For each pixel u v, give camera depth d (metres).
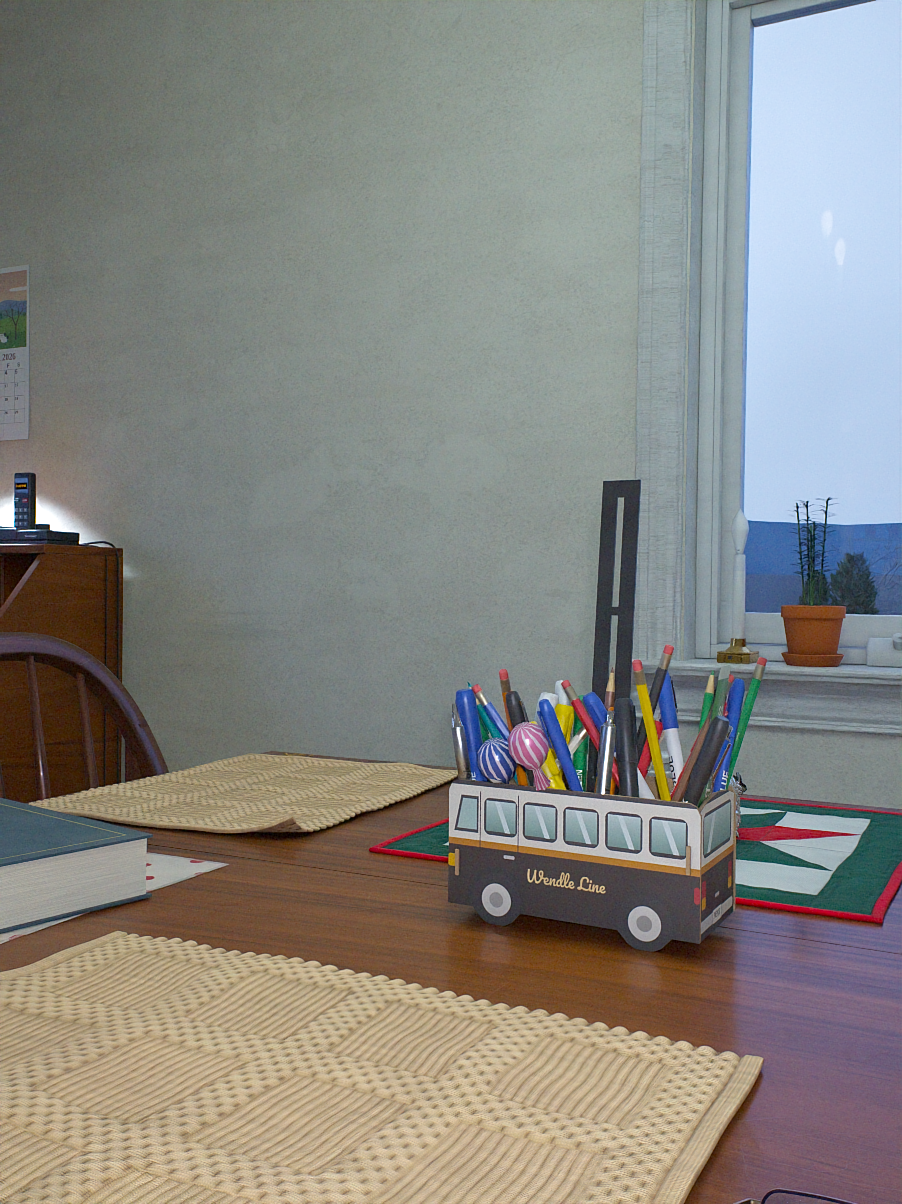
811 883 0.973
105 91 2.766
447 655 2.357
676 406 2.128
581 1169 0.490
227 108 2.603
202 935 0.819
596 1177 0.481
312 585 2.507
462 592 2.341
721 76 2.177
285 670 2.540
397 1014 0.662
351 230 2.457
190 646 2.661
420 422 2.383
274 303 2.548
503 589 2.299
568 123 2.232
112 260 2.761
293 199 2.524
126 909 0.883
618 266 2.187
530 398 2.270
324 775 1.490
